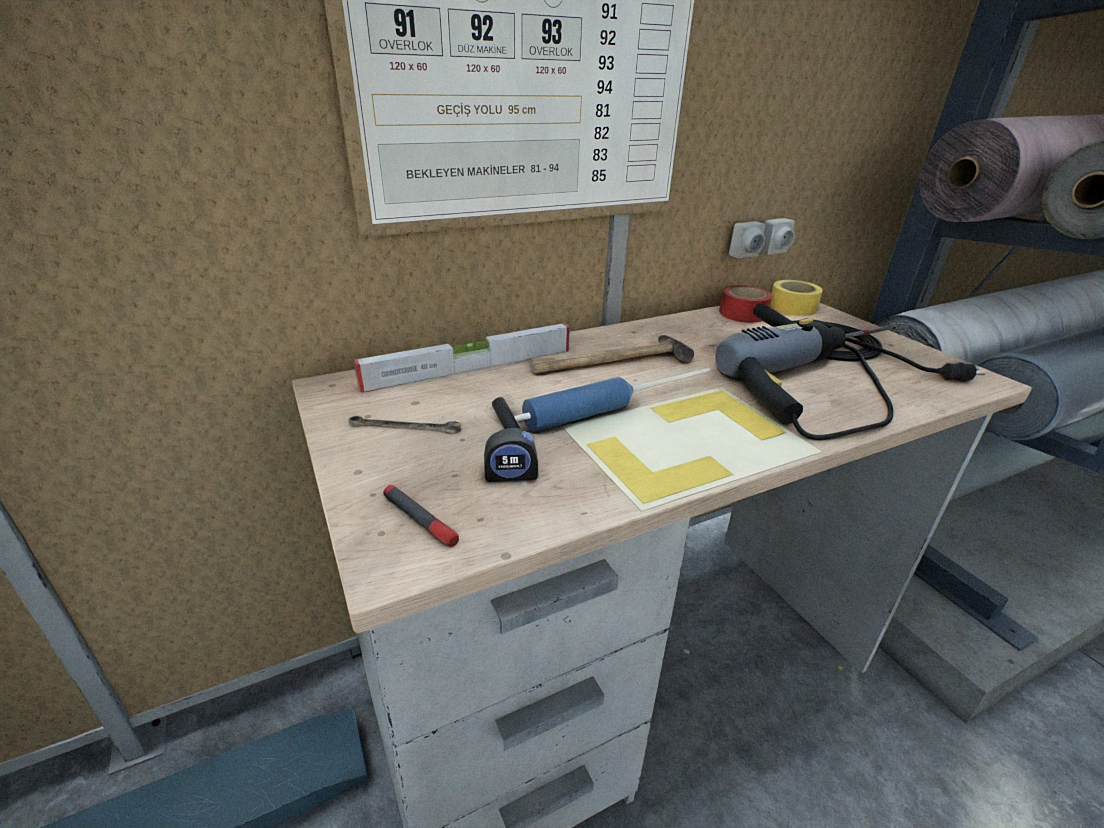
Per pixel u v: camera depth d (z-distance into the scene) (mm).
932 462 1220
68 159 774
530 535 693
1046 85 1581
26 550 977
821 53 1215
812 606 1616
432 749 788
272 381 1030
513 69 936
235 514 1120
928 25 1305
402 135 909
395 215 961
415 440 860
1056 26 1489
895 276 1533
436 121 921
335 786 1182
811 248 1479
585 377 1049
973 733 1387
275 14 796
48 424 909
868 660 1487
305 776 1182
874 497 1363
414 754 775
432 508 731
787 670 1513
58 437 924
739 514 1811
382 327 1072
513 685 802
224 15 774
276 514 1160
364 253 995
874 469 1347
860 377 1077
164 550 1091
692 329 1255
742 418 935
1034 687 1496
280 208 908
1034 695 1477
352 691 1432
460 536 689
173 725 1352
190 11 758
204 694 1287
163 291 892
